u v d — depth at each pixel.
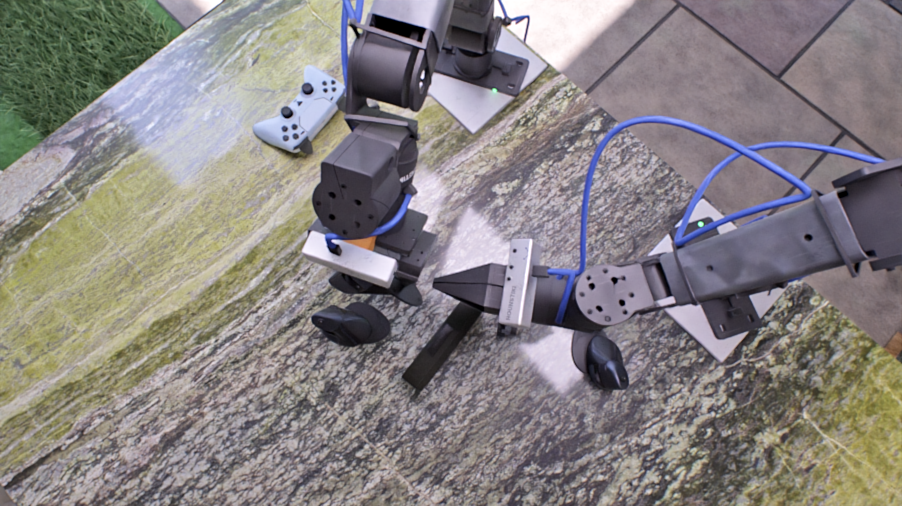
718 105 1.704
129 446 0.706
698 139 1.675
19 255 0.773
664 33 1.772
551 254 0.767
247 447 0.705
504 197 0.789
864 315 1.534
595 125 0.817
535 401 0.716
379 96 0.404
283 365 0.731
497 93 0.822
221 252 0.772
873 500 0.683
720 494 0.686
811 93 1.711
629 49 1.761
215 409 0.717
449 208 0.786
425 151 0.809
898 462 0.694
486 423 0.710
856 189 0.374
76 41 1.783
